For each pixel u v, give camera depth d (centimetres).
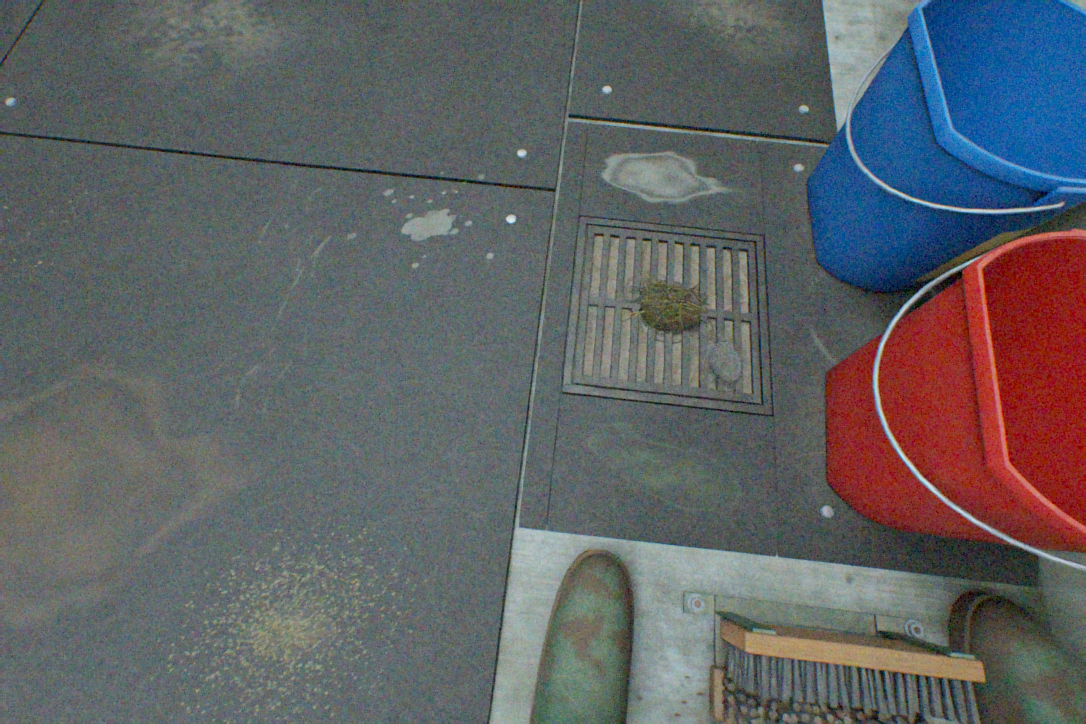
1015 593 59.4
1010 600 59.2
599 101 84.0
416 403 65.4
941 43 61.2
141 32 87.8
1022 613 54.0
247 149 79.4
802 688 47.5
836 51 90.3
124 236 73.5
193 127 80.7
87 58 85.4
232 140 79.9
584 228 75.2
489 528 60.2
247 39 87.7
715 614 57.4
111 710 53.2
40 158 78.0
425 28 89.4
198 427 63.9
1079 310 50.1
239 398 65.3
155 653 55.1
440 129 81.4
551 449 63.6
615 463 63.1
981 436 39.4
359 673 54.7
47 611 56.4
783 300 71.5
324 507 60.7
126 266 71.7
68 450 62.6
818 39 90.7
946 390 44.0
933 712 46.4
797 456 63.8
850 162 65.4
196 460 62.4
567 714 44.1
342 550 59.1
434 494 61.5
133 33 87.7
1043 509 35.9
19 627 55.8
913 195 54.8
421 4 91.5
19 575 57.6
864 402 56.6
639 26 90.4
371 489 61.5
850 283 72.0
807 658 46.7
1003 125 65.5
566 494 61.7
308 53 86.8
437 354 67.8
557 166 79.1
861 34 91.9
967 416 41.1
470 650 55.7
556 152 80.1
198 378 66.1
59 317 68.8
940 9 56.5
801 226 76.0
